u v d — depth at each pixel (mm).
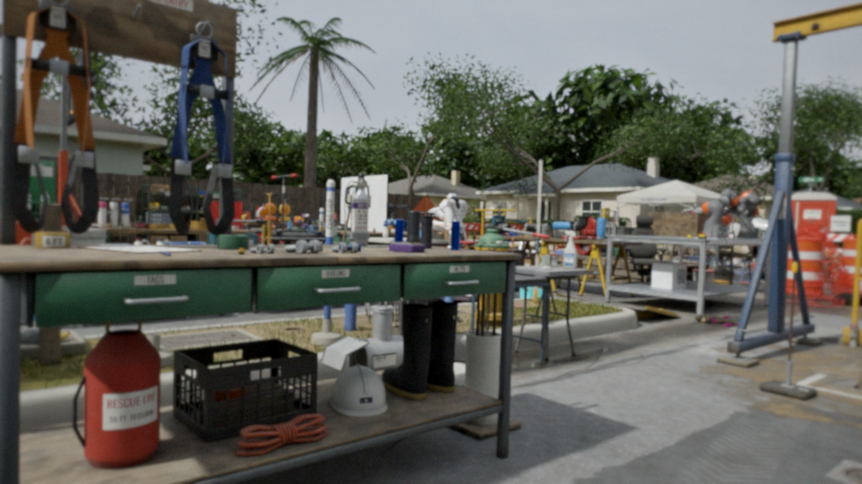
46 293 1360
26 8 1847
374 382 2239
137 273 1483
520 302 6263
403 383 2414
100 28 1981
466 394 2483
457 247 2508
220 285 1621
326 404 2288
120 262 1446
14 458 1343
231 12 2262
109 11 1996
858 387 3841
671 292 6938
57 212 3103
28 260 1335
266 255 1780
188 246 2141
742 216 7572
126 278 1467
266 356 2328
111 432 1630
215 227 2209
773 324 4751
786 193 4678
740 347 4260
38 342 3277
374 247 2546
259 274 1692
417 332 2368
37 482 1555
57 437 1867
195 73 2151
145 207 12770
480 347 2719
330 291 1798
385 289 1983
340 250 2026
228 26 2258
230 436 1910
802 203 17650
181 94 2092
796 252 4941
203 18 2196
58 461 1689
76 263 1385
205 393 1867
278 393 2077
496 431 2687
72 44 1932
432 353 2517
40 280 1351
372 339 3298
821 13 4521
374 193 9830
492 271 2314
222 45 2246
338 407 2217
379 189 9722
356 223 2631
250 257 1670
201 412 1900
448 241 7204
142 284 1491
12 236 1863
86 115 1896
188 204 13350
